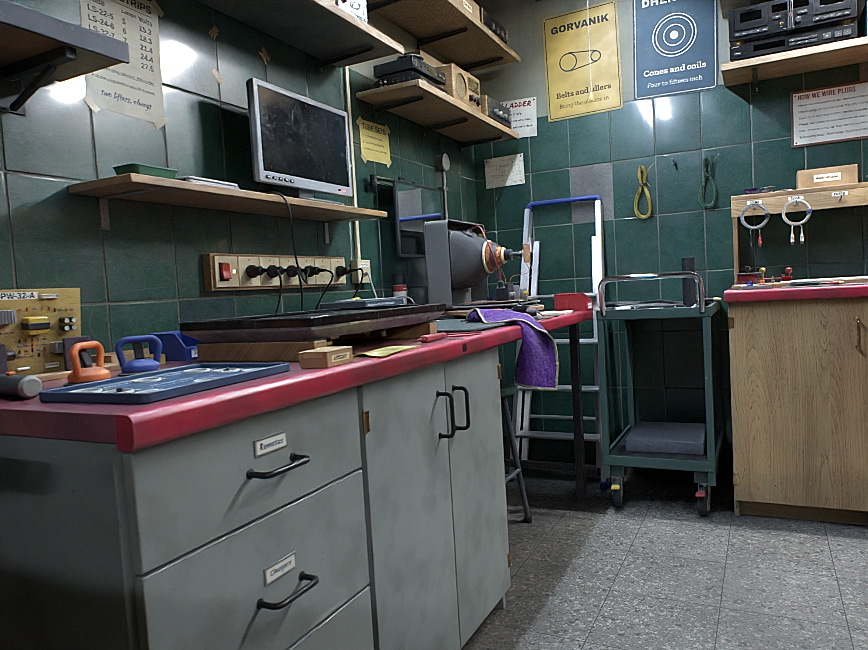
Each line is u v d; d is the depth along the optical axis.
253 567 0.934
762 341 2.348
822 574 1.946
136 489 0.765
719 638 1.638
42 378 1.123
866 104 2.615
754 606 1.784
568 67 3.139
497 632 1.728
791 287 2.296
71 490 0.798
